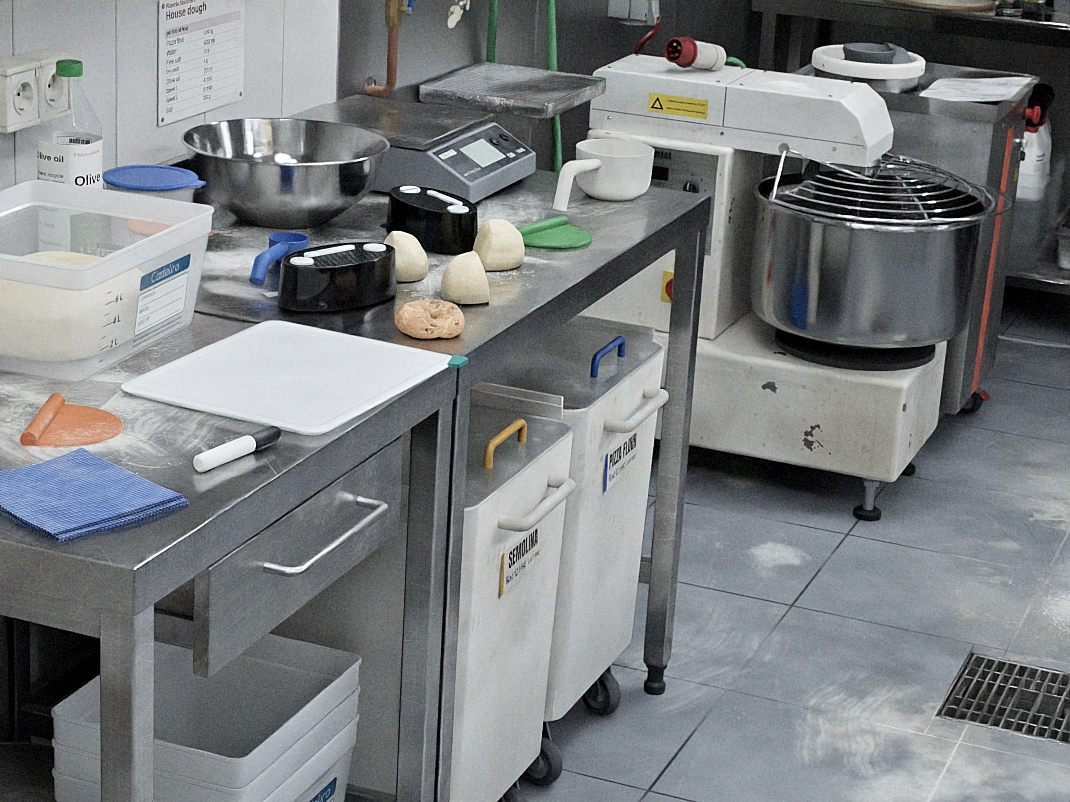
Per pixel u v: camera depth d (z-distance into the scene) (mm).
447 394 2817
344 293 2983
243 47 3658
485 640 3141
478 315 3012
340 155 3505
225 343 2804
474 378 2892
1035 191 6154
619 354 3616
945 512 4894
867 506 4830
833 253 4628
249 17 3667
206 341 2840
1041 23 5894
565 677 3570
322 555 2464
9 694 3267
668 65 4921
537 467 3199
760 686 4038
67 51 3200
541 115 4225
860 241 4603
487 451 3105
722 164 4770
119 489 2332
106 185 3308
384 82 4179
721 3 6012
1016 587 4528
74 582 2199
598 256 3324
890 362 4765
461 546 2956
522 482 3154
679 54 4789
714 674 4073
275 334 2853
